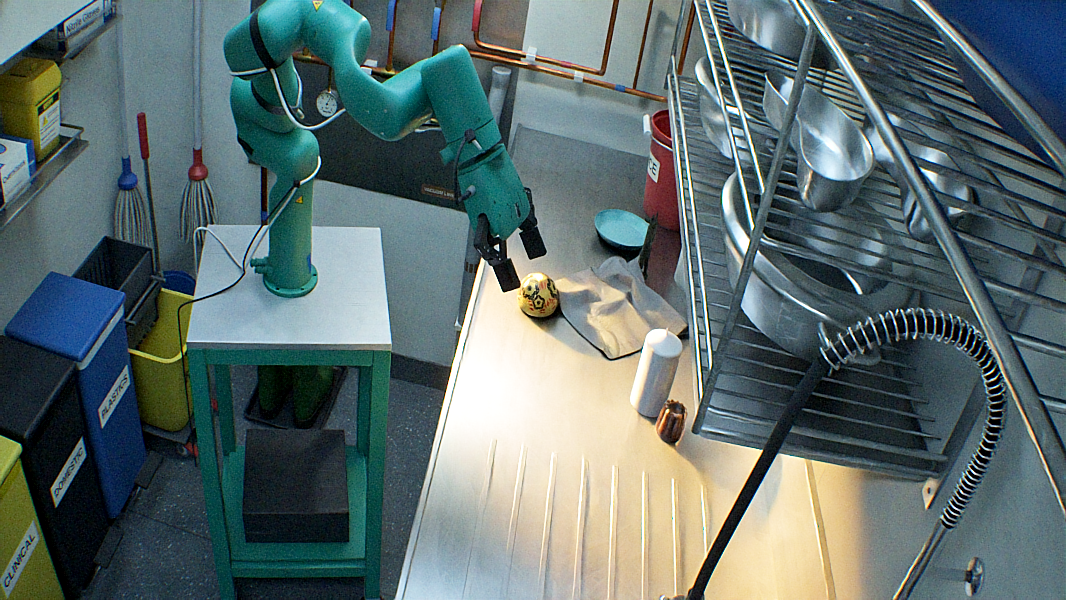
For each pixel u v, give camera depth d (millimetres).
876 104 357
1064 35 293
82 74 2002
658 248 1950
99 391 1875
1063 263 637
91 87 2068
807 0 491
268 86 1395
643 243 1941
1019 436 670
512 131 2339
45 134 1622
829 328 808
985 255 791
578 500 1307
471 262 2467
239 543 1897
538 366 1541
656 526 1293
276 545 1922
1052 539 583
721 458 1442
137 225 2370
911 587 695
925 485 834
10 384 1613
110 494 2002
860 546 985
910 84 410
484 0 2104
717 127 1224
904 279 701
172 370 2143
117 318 1929
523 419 1426
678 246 1976
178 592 1979
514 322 1628
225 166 2476
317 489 1958
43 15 1380
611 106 2274
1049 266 269
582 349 1605
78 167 2082
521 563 1190
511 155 2149
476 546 1194
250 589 2051
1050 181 674
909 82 409
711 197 1228
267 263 1680
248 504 1871
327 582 2132
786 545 1228
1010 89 231
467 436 1368
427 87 1102
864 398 919
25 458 1558
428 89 1102
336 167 2441
